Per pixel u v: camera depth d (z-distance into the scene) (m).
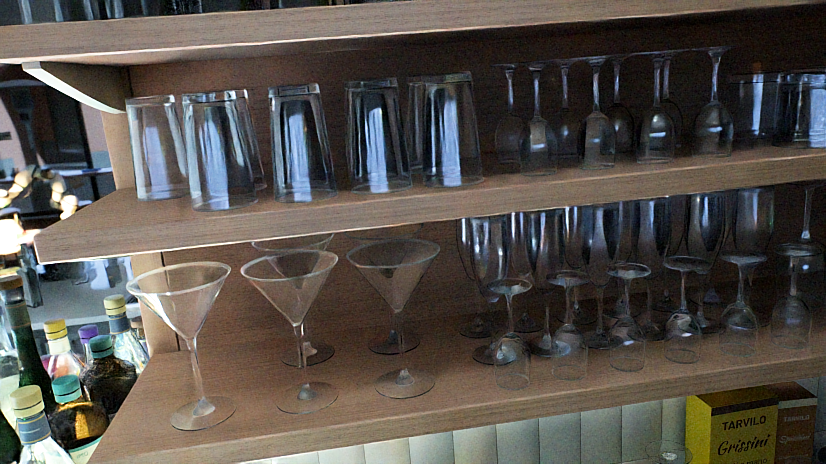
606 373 0.756
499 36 0.805
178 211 0.655
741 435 1.018
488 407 0.711
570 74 0.907
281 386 0.788
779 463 1.060
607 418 1.069
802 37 0.945
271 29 0.581
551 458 1.072
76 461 0.838
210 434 0.692
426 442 1.030
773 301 0.930
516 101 0.905
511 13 0.610
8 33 0.551
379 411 0.711
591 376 0.752
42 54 0.559
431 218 0.648
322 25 0.587
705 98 0.946
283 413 0.723
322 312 0.939
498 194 0.652
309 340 0.921
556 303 0.987
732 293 0.972
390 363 0.827
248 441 0.678
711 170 0.681
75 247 0.603
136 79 0.824
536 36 0.886
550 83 0.906
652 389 0.737
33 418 0.746
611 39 0.903
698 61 0.930
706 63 0.933
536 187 0.656
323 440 0.691
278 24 0.581
